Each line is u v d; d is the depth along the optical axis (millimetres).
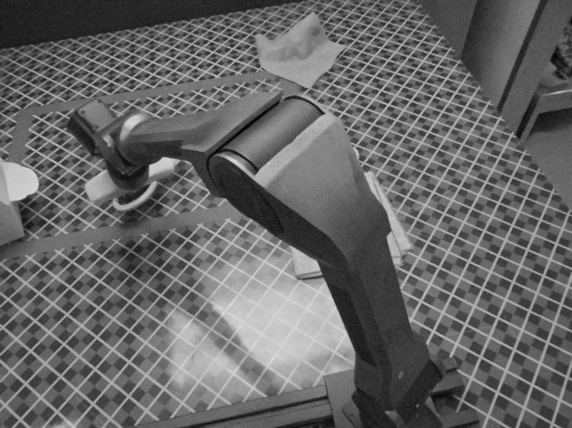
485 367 642
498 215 793
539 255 742
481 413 607
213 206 844
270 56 1075
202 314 717
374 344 380
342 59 1085
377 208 326
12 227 797
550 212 790
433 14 1448
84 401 649
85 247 807
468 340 666
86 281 766
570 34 1844
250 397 638
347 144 322
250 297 729
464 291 712
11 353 698
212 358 674
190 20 1229
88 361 683
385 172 867
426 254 756
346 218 313
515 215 791
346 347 671
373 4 1220
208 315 715
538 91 1813
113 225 832
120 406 641
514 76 1658
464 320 685
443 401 619
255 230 806
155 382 658
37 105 1053
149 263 779
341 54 1097
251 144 304
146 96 1048
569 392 616
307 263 751
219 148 351
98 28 1203
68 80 1103
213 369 664
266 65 1076
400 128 935
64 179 909
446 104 969
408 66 1054
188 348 685
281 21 1199
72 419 635
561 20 1494
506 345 659
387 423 441
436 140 909
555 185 1933
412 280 729
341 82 1035
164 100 1036
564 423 594
